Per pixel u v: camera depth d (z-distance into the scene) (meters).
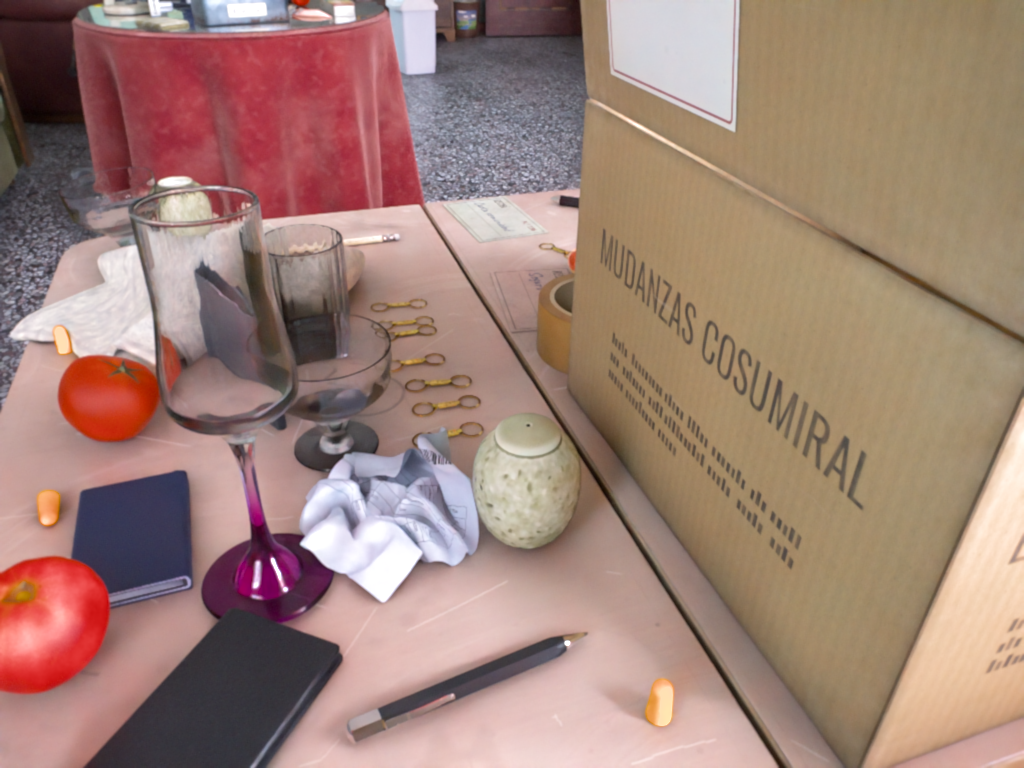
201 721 0.360
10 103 3.069
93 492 0.491
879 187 0.275
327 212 2.397
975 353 0.253
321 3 2.424
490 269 0.809
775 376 0.357
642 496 0.512
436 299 0.750
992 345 0.247
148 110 2.107
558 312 0.626
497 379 0.630
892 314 0.284
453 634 0.417
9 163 3.040
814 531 0.348
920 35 0.239
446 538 0.468
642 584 0.448
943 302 0.263
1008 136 0.221
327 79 2.187
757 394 0.373
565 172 3.502
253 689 0.375
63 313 0.702
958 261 0.251
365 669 0.398
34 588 0.371
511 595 0.440
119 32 2.066
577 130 4.104
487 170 3.508
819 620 0.355
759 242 0.352
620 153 0.466
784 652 0.386
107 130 2.275
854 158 0.282
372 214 0.938
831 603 0.345
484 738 0.366
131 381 0.534
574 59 5.769
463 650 0.408
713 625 0.424
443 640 0.413
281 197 2.265
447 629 0.419
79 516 0.473
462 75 5.225
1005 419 0.247
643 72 0.414
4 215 2.949
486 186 3.323
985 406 0.253
